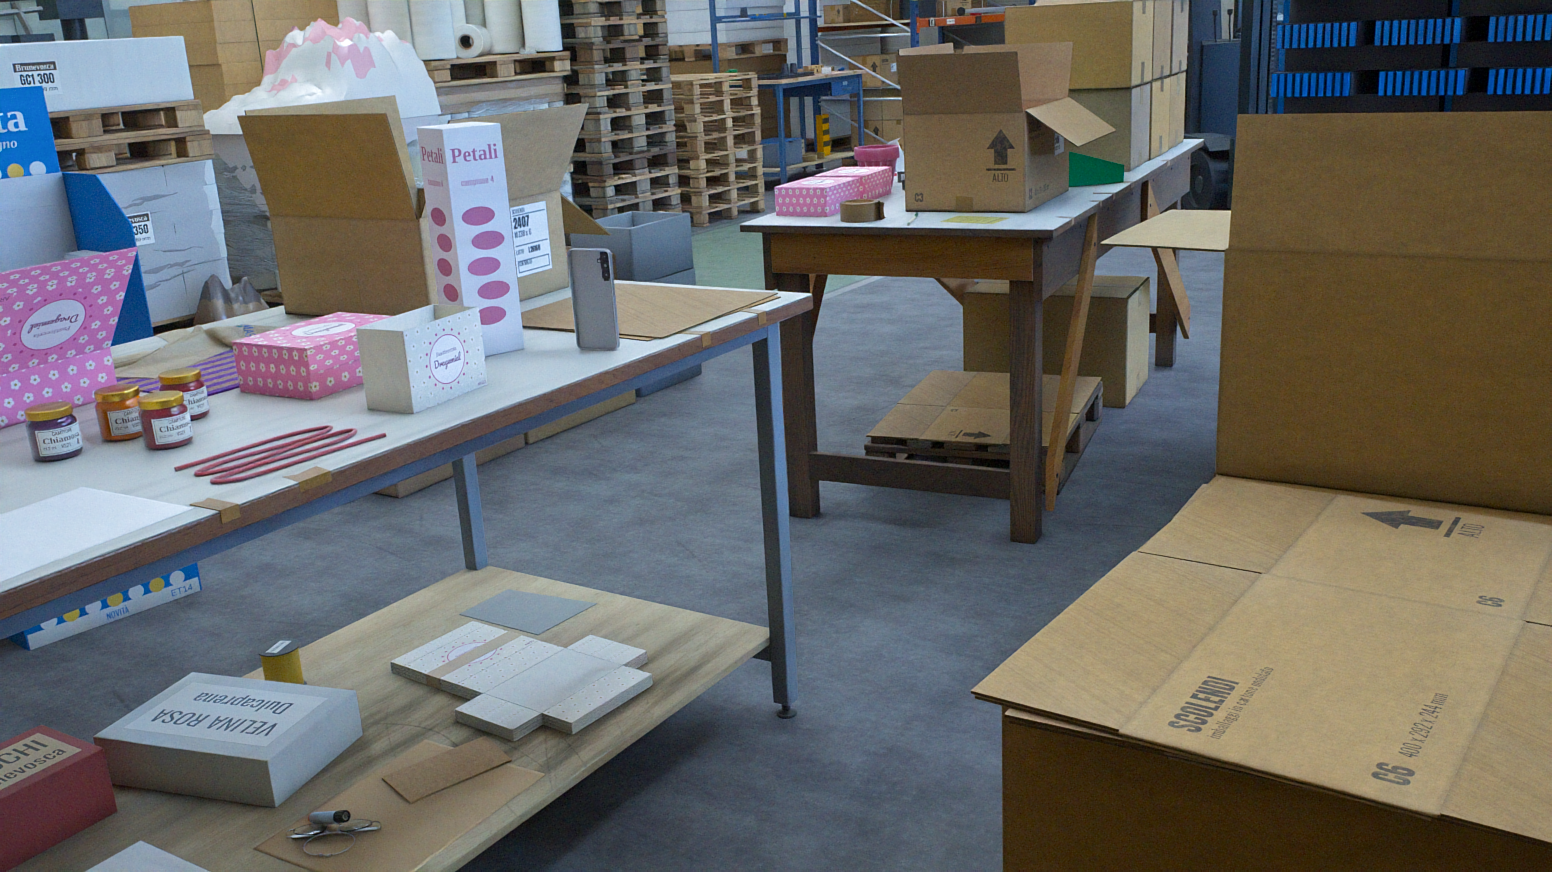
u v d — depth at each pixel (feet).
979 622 10.682
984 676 9.818
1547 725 3.847
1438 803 3.511
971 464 13.573
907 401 14.917
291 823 7.354
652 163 31.686
